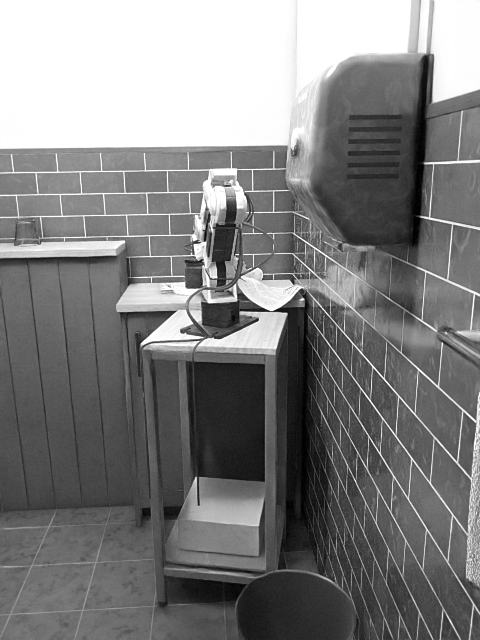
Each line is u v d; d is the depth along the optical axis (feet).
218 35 6.034
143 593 5.331
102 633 4.874
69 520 6.472
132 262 6.598
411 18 2.593
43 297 6.013
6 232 6.419
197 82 6.145
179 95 6.168
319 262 5.094
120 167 6.309
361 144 2.569
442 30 2.412
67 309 6.064
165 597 5.117
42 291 5.996
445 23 2.380
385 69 2.490
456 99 2.256
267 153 6.369
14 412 6.336
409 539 2.952
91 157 6.262
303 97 2.884
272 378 4.380
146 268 6.627
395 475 3.148
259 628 4.241
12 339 6.113
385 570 3.386
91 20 5.921
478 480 1.552
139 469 6.146
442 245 2.431
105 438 6.489
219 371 5.924
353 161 2.586
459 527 2.345
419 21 2.603
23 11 5.859
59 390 6.300
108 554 5.884
